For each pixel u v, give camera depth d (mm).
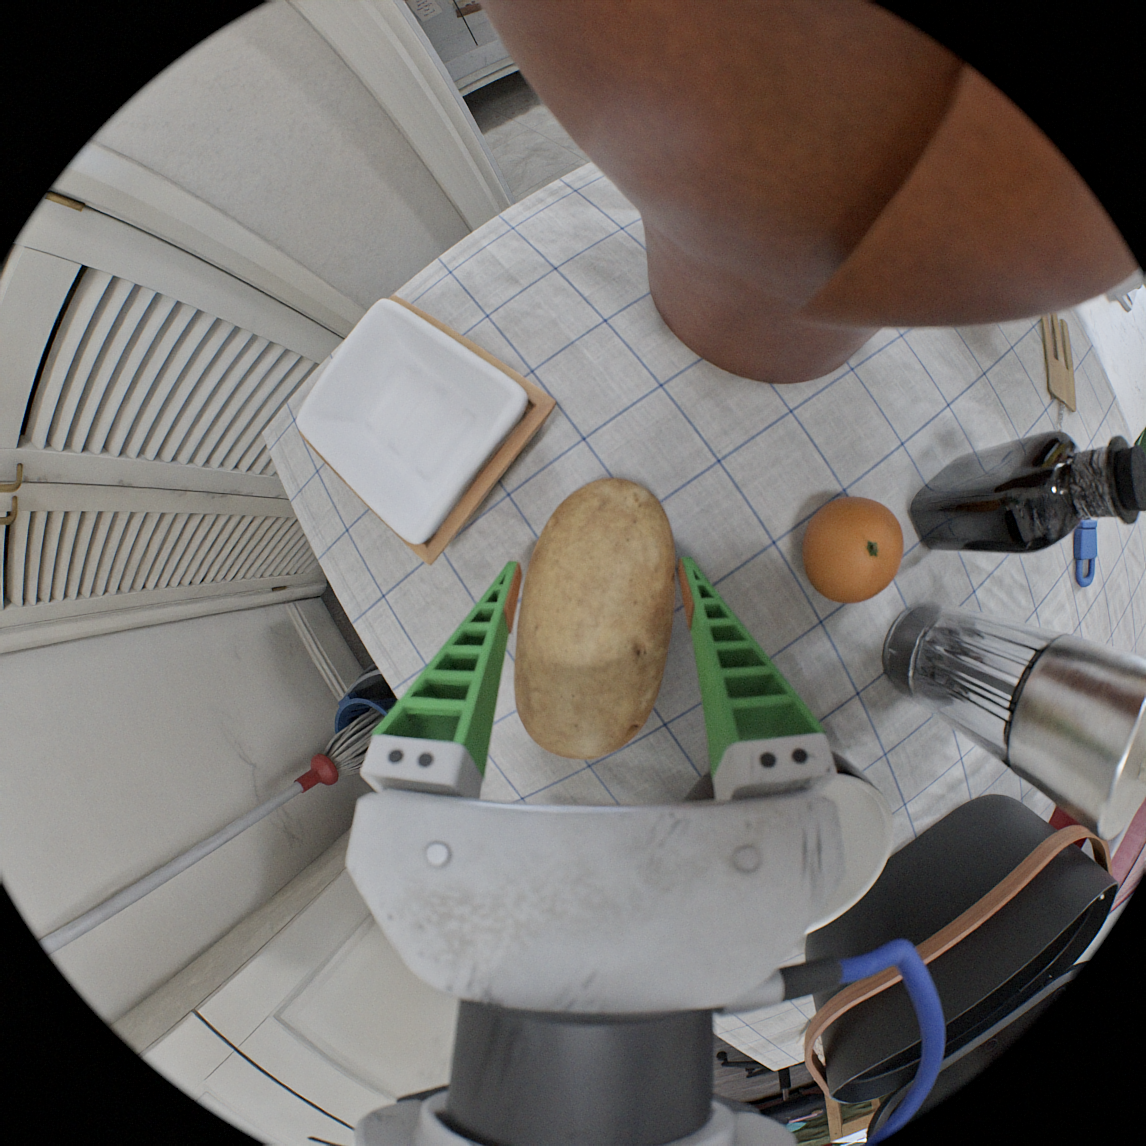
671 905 65
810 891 62
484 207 392
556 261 211
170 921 300
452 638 139
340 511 248
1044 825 110
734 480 203
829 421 191
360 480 189
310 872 552
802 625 201
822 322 65
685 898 66
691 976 53
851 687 197
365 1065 234
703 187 57
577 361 214
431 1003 388
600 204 203
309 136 190
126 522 412
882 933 140
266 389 454
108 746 392
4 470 151
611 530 161
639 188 73
